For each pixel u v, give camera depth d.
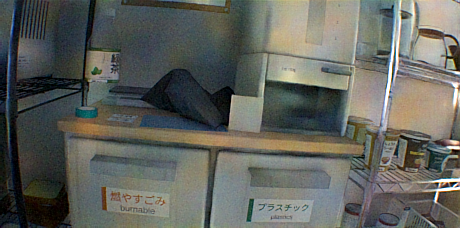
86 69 0.600
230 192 0.566
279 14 0.567
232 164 0.556
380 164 0.715
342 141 0.589
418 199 1.126
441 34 0.675
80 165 0.524
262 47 0.584
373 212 1.104
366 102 1.012
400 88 1.019
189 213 0.565
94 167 0.494
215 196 0.565
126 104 0.694
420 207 1.052
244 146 0.546
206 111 0.576
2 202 0.703
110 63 0.596
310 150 0.562
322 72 0.598
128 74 0.907
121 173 0.501
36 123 0.897
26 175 0.924
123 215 0.552
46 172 0.931
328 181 0.548
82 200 0.537
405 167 0.736
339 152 0.570
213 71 0.935
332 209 0.599
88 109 0.575
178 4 0.878
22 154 0.909
